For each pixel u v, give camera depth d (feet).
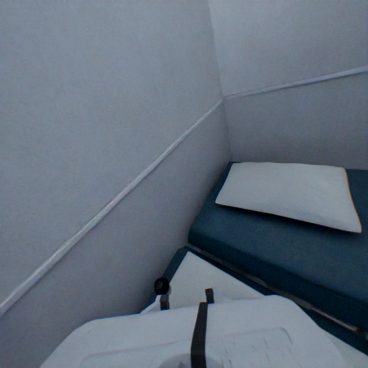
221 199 2.055
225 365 0.262
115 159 1.259
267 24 1.869
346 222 1.354
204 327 0.323
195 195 2.419
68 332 1.141
